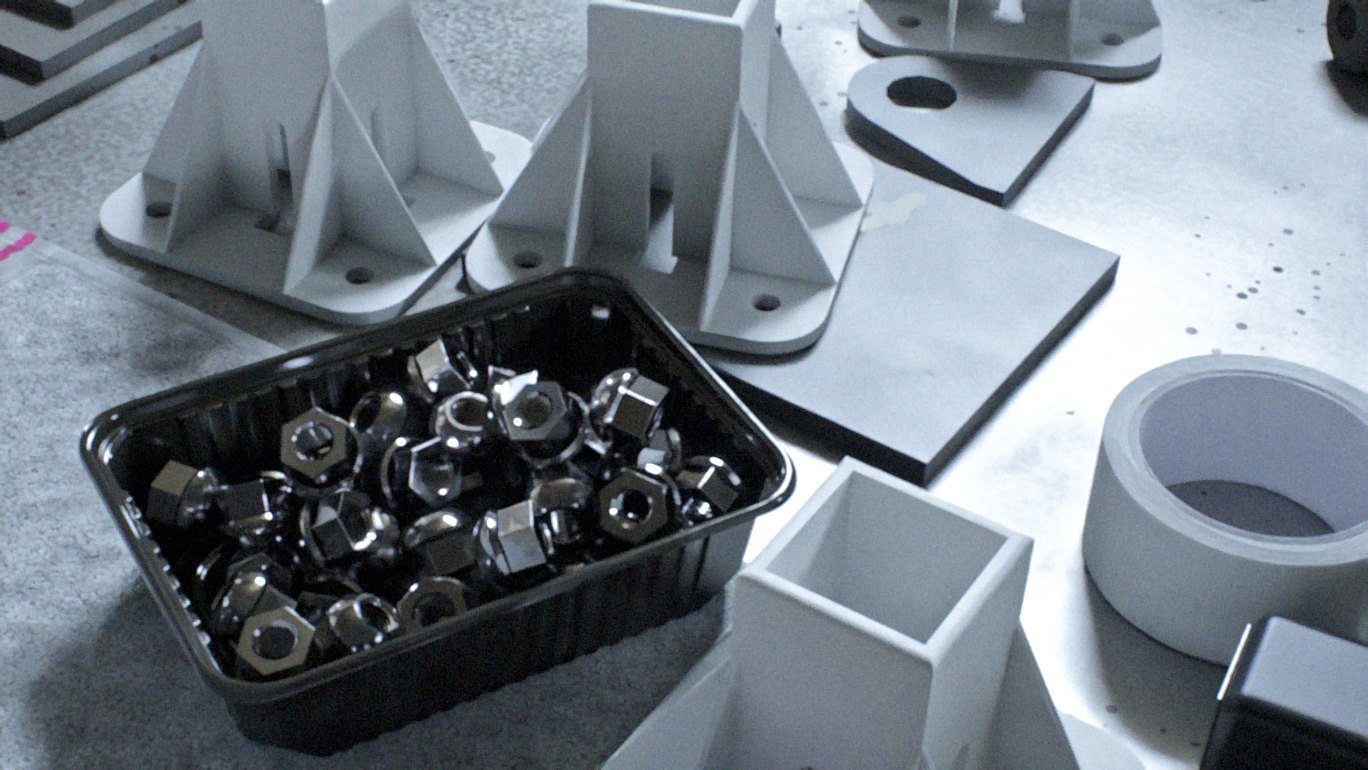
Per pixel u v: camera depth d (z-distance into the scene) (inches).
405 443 25.56
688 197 29.94
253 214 31.86
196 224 31.47
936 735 20.48
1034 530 27.33
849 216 31.59
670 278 30.24
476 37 36.62
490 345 27.57
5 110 33.75
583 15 37.33
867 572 22.27
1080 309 30.85
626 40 28.59
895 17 37.12
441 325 27.10
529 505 23.50
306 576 25.21
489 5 37.50
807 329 29.42
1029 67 36.29
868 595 22.45
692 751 22.30
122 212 31.79
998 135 33.96
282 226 32.07
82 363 29.11
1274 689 22.89
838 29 37.22
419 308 30.59
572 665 25.02
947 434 28.16
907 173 33.02
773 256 30.19
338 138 30.32
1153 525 25.01
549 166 30.22
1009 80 35.29
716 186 29.70
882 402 28.64
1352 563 24.49
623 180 30.04
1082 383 29.72
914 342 29.69
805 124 31.14
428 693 23.94
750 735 21.59
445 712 24.39
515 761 23.86
